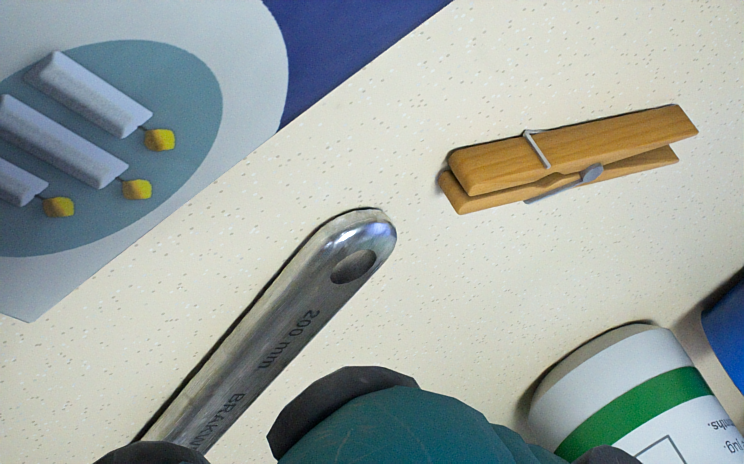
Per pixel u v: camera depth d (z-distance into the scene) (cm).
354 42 19.7
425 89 26.4
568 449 43.1
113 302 27.2
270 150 25.5
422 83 26.2
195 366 31.5
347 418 6.6
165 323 29.0
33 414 29.5
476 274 35.1
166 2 16.9
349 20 19.2
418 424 6.5
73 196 19.4
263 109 20.0
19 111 17.2
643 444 41.4
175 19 17.3
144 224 20.9
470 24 25.3
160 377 31.1
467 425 6.7
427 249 32.4
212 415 31.9
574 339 43.3
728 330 44.8
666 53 30.1
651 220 38.1
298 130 25.4
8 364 27.2
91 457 32.8
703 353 53.0
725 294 46.8
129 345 29.1
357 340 34.8
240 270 28.8
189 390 31.3
